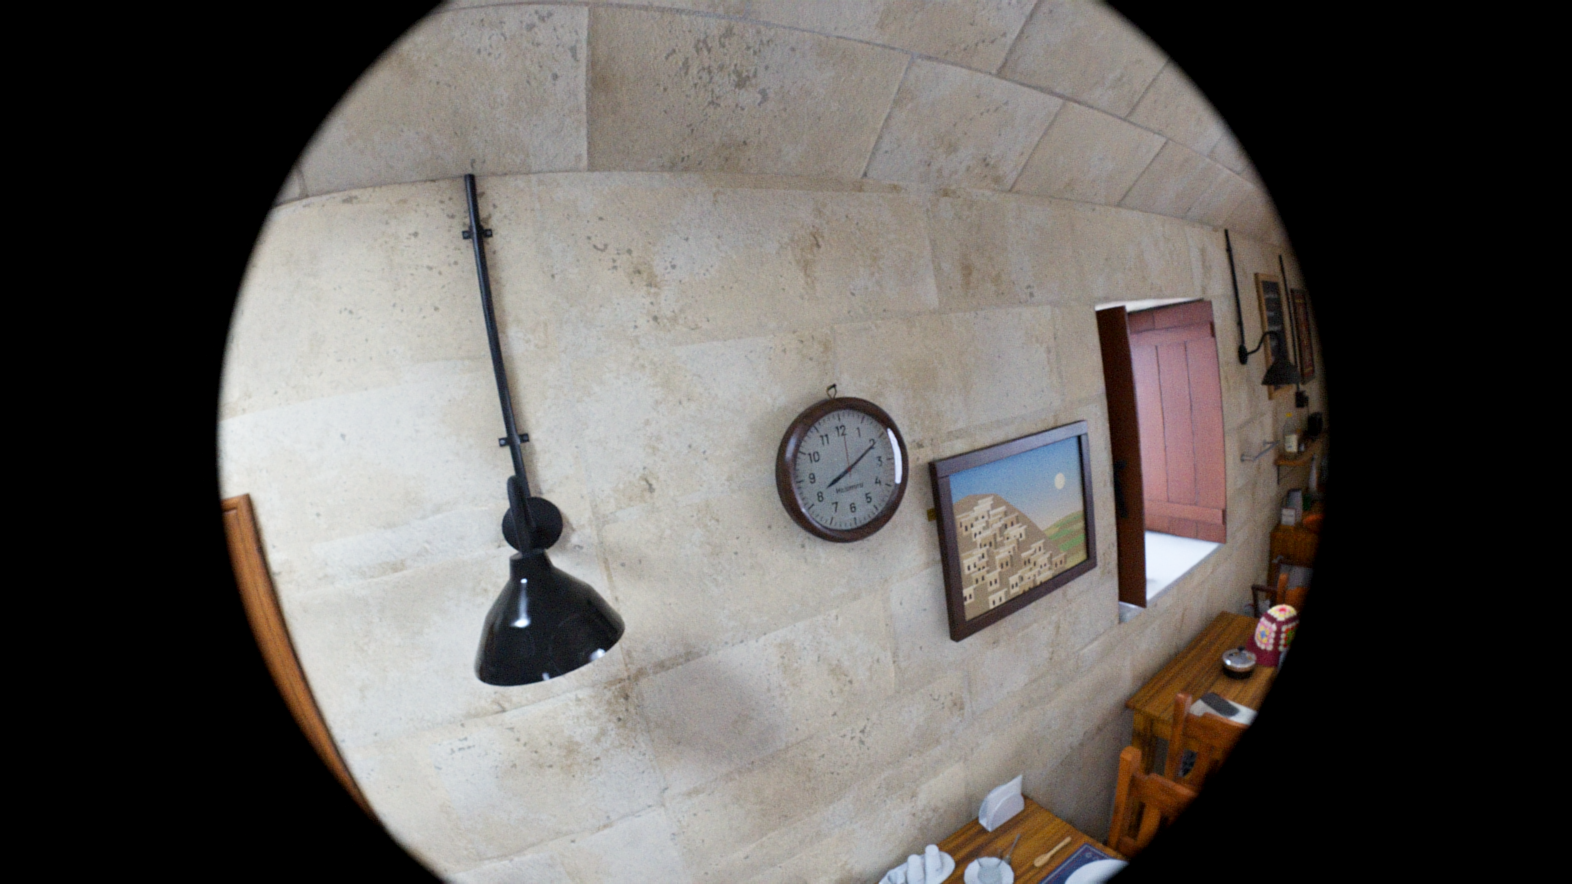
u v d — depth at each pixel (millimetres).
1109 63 874
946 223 1063
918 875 964
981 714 1150
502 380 690
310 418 599
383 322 637
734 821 878
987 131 961
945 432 1071
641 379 795
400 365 649
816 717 948
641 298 792
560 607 540
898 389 1013
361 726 620
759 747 897
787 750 924
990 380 1124
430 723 665
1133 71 905
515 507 563
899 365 1012
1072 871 887
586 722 765
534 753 730
